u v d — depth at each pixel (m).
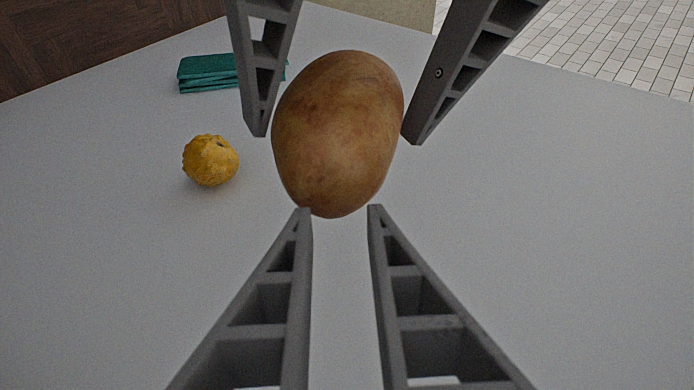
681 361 0.338
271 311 0.091
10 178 0.522
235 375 0.081
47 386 0.331
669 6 3.306
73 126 0.606
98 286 0.400
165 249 0.433
